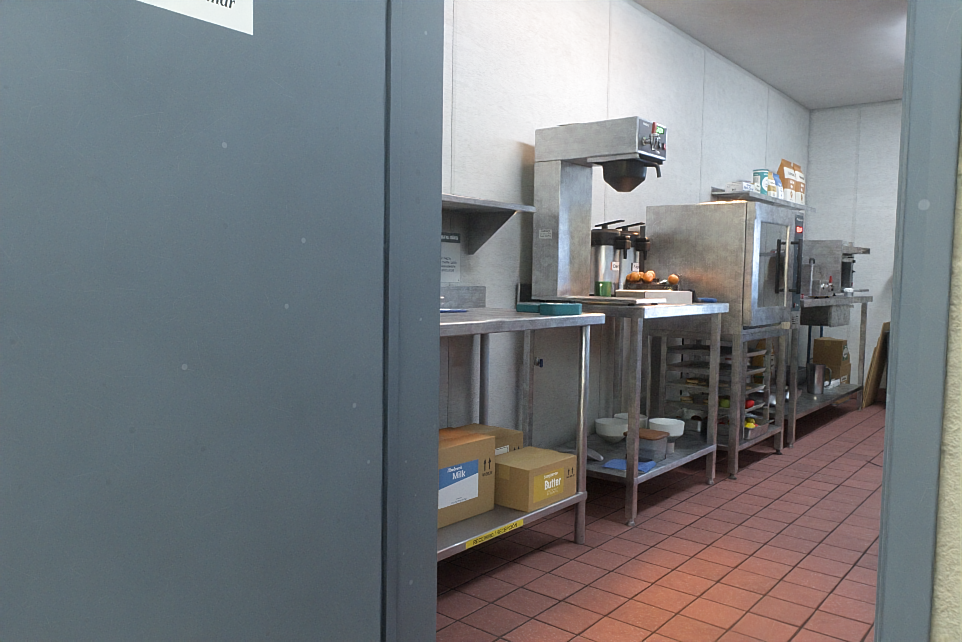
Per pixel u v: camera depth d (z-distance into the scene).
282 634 1.328
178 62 1.120
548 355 3.619
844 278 5.883
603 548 2.823
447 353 3.047
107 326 1.059
